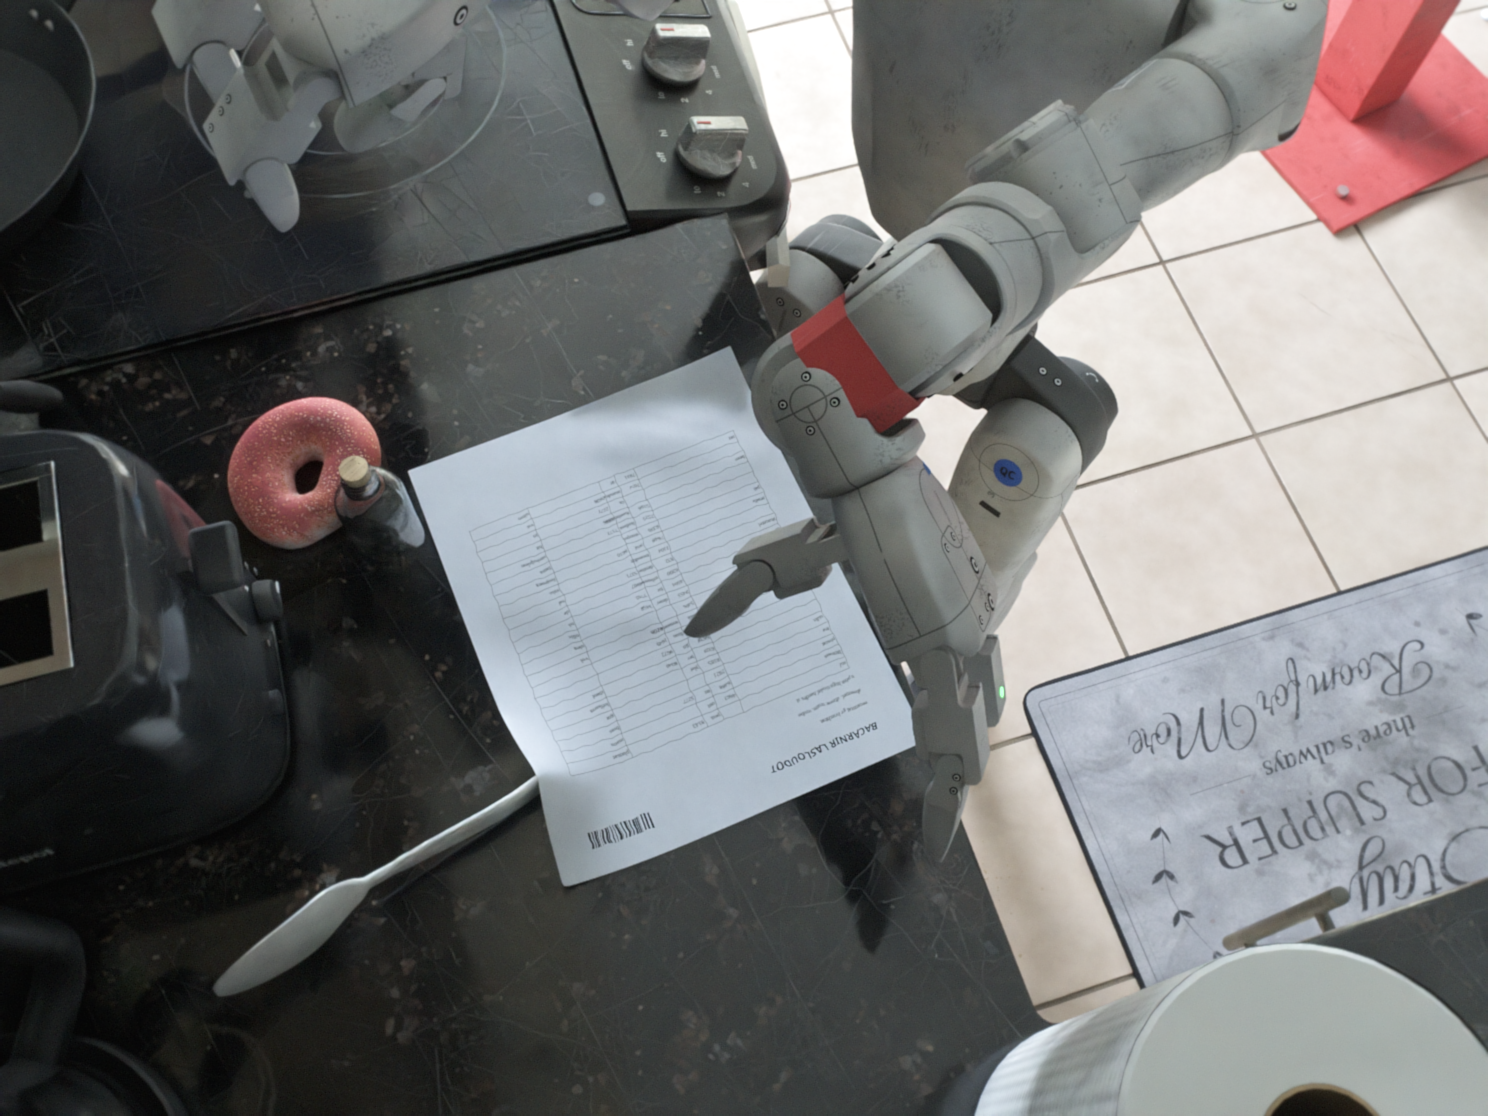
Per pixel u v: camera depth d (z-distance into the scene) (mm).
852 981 718
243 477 811
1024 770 1701
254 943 724
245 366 870
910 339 538
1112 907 1626
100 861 722
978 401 1123
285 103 499
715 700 780
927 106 839
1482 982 720
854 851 746
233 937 725
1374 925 731
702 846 747
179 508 671
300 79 490
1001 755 1709
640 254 907
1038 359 1103
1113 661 1753
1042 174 617
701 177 945
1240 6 701
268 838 747
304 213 911
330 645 793
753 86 1009
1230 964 452
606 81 961
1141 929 1616
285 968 694
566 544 819
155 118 945
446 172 927
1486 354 1955
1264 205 2061
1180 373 1939
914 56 817
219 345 876
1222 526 1841
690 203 930
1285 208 2059
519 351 876
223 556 638
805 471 571
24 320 876
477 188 921
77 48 915
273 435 819
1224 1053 441
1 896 734
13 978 716
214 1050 702
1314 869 1646
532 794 744
